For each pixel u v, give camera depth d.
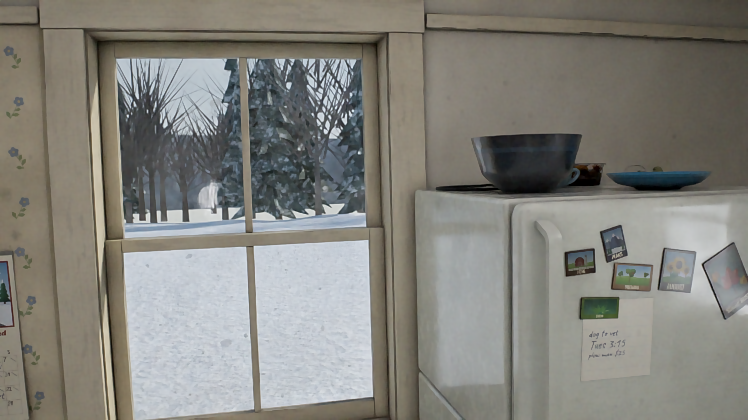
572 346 1.083
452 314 1.421
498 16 1.754
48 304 1.546
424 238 1.619
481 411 1.262
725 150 1.980
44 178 1.526
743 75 1.980
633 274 1.098
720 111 1.967
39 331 1.545
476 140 1.329
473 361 1.298
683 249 1.124
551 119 1.831
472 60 1.764
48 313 1.547
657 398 1.132
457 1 1.743
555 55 1.821
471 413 1.320
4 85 1.491
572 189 1.438
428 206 1.572
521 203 1.076
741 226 1.151
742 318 1.166
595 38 1.848
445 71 1.747
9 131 1.501
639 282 1.102
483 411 1.251
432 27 1.713
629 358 1.111
